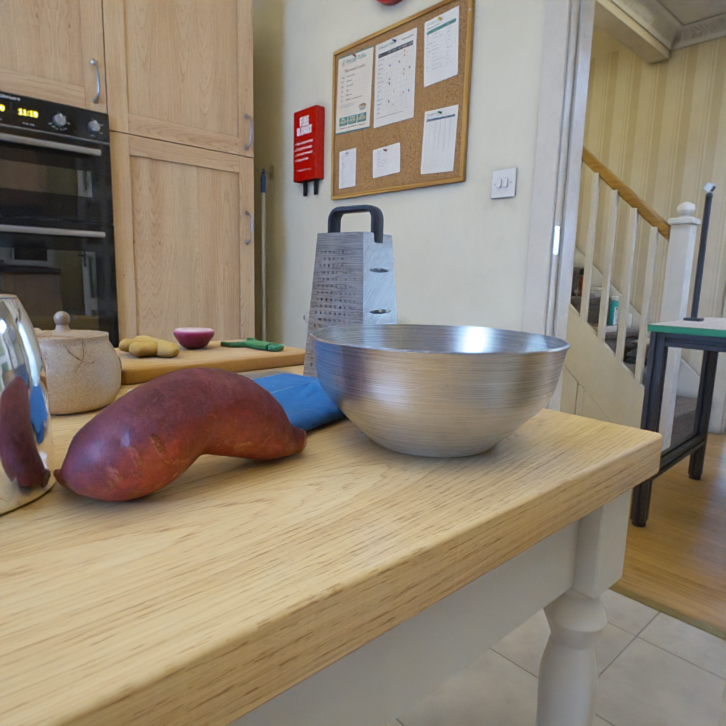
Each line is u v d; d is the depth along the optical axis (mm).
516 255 1669
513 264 1680
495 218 1714
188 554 274
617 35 3033
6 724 169
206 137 2174
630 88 3511
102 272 1960
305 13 2339
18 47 1729
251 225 2314
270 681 228
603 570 511
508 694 1168
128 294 2053
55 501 332
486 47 1685
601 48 3626
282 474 388
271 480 376
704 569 1708
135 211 2037
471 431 396
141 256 2074
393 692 352
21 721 170
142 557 270
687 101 3276
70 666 194
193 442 333
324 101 2295
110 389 553
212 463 407
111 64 1907
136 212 2040
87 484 309
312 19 2307
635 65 3477
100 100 1900
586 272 2981
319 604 241
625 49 3513
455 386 369
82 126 1853
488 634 425
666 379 2717
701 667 1267
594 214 2921
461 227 1817
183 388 340
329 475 388
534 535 370
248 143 2300
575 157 1588
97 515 315
